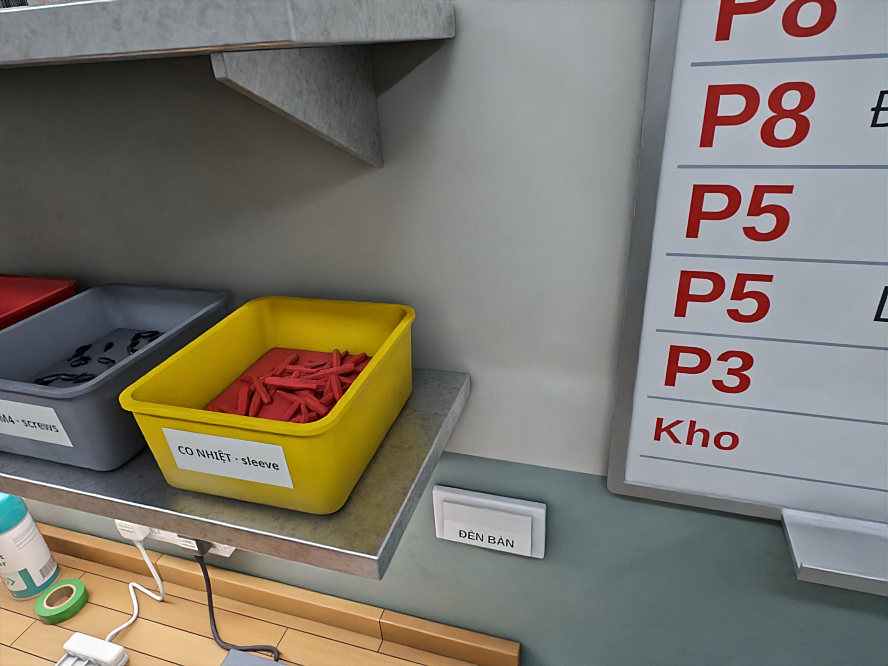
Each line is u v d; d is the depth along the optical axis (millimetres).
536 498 574
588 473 540
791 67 338
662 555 559
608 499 547
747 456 465
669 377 454
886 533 452
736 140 364
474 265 476
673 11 340
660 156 379
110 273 609
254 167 496
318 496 361
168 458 385
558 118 403
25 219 611
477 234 462
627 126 392
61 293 557
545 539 597
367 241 496
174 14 221
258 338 507
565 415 517
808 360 415
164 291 542
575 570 605
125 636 769
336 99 375
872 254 370
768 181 369
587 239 437
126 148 528
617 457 501
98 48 238
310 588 772
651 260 415
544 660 691
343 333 499
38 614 787
